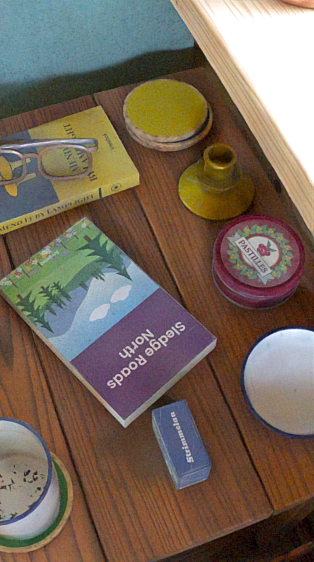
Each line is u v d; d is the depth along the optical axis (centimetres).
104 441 56.5
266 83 34.0
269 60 34.9
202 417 57.7
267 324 62.2
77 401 58.3
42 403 58.1
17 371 59.6
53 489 48.1
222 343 61.2
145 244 66.4
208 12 36.9
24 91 81.7
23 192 67.2
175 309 60.6
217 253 61.9
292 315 62.7
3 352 60.5
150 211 68.4
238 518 53.4
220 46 36.0
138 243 66.4
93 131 71.3
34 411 57.8
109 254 63.3
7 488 53.6
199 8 37.4
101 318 60.0
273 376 59.2
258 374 58.9
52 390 58.8
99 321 59.9
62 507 53.1
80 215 68.0
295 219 76.5
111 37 79.5
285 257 61.9
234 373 59.8
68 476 54.4
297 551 80.8
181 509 53.8
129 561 51.6
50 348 60.5
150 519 53.3
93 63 82.0
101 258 63.1
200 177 66.7
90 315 60.1
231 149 65.4
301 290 64.1
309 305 63.3
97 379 57.1
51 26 74.9
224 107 75.8
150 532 52.8
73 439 56.6
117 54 82.2
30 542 51.6
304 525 106.4
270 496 54.4
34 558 51.6
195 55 91.2
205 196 68.1
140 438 56.7
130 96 74.0
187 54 86.4
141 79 87.3
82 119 72.2
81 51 79.7
